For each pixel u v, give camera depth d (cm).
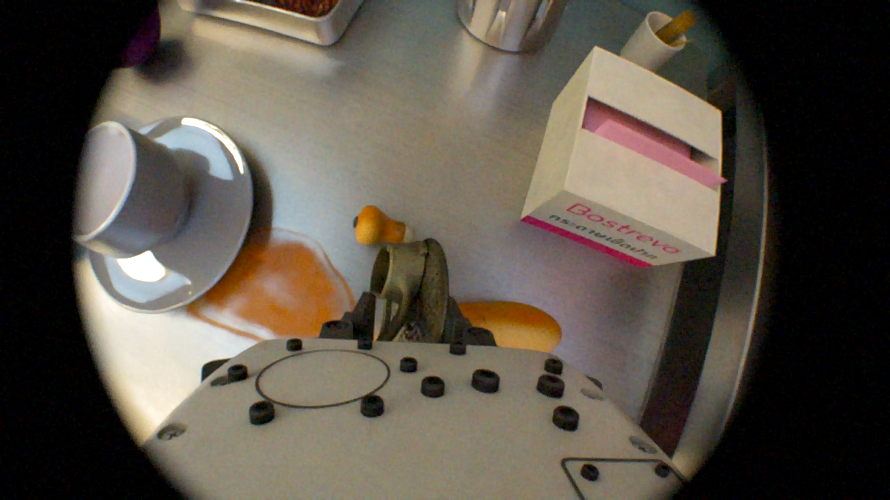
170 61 25.0
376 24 26.9
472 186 24.4
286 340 8.8
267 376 6.4
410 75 26.0
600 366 22.3
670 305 23.7
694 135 18.9
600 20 29.1
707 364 20.2
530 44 26.3
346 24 25.9
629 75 19.4
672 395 28.6
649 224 17.3
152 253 20.2
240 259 22.1
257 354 7.6
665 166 18.2
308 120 24.6
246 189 21.2
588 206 18.0
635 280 23.9
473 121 25.6
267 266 22.0
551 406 6.0
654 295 23.7
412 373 6.9
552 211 20.5
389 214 23.5
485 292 22.9
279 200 23.1
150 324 20.6
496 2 22.7
